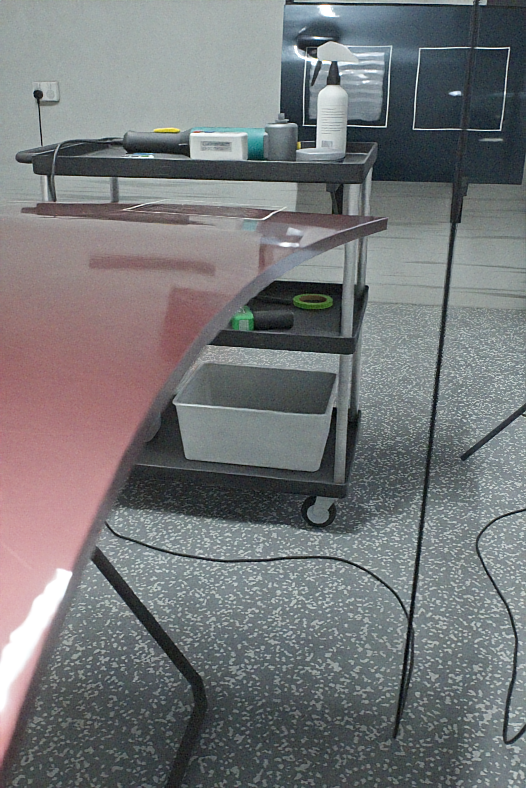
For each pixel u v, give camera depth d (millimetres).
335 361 3044
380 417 2566
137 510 2036
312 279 3823
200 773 1284
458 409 2625
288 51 3167
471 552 1862
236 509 2040
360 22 3091
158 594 1715
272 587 1738
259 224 1142
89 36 3584
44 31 3616
